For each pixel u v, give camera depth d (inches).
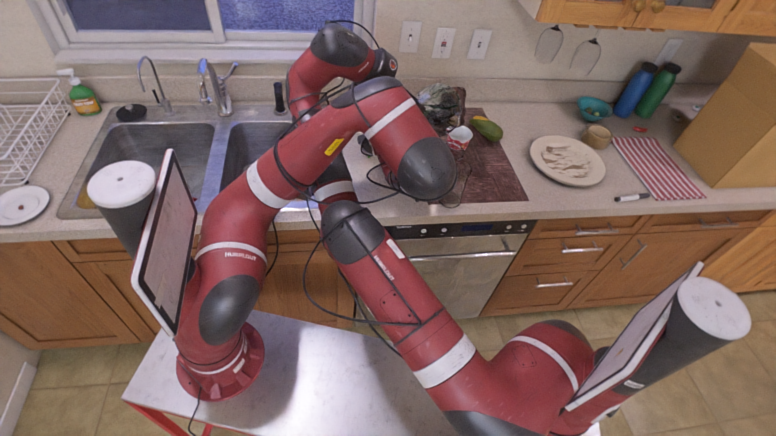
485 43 57.86
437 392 23.70
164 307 21.79
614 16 43.86
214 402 35.56
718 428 69.01
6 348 59.99
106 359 68.24
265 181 29.47
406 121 25.45
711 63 65.37
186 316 27.96
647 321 21.69
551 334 26.36
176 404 35.16
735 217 59.77
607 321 81.52
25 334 59.85
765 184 56.57
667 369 20.24
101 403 63.65
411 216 47.41
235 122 56.04
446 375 23.29
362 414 35.99
